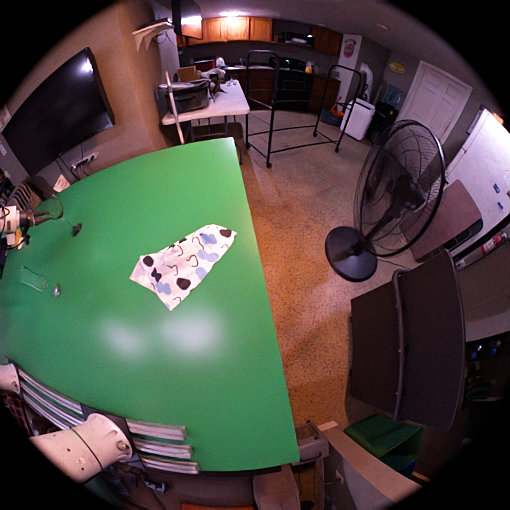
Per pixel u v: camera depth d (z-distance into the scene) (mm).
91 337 330
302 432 708
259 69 1977
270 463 215
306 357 1047
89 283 399
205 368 332
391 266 1355
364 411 814
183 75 1343
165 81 1096
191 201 533
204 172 597
